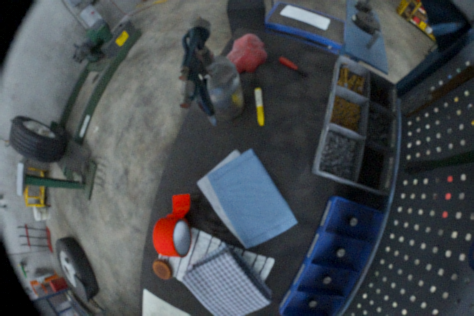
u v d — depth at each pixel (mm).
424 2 119
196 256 342
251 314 310
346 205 366
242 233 353
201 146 397
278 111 414
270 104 418
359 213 361
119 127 1319
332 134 383
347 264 335
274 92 424
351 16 572
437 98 228
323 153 379
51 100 1045
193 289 257
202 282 272
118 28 1224
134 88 1404
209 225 361
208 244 349
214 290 269
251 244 348
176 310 303
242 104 380
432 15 131
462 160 142
